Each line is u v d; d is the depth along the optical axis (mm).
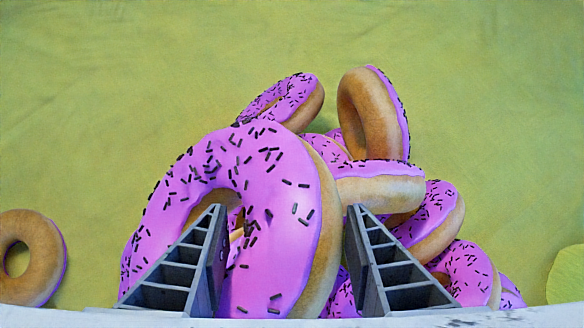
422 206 309
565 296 383
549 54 512
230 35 499
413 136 455
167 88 468
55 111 452
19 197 412
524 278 398
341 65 487
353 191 244
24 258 388
